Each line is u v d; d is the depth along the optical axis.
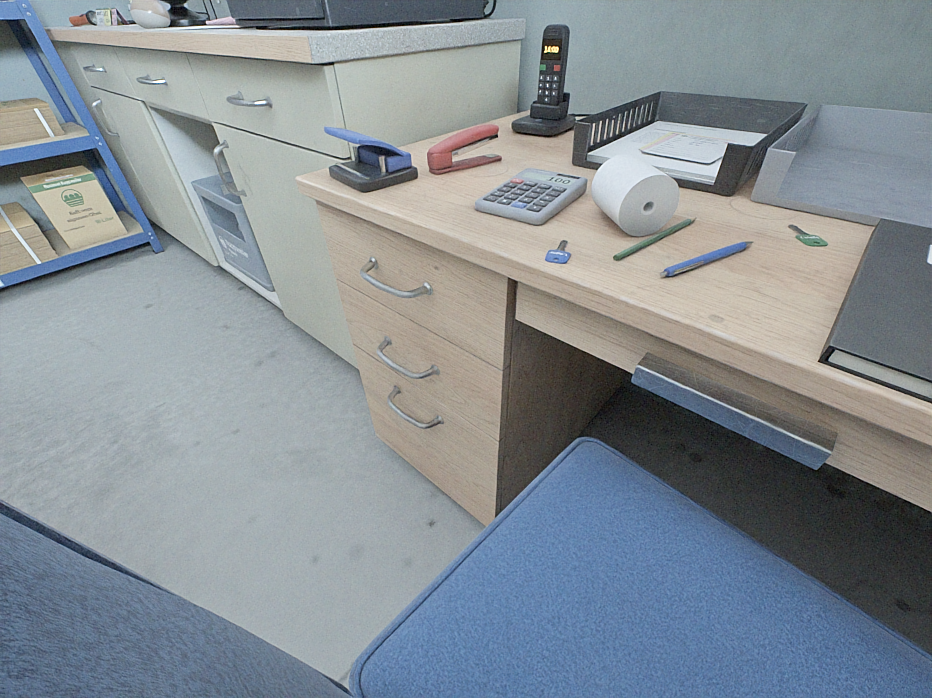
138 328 1.634
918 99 0.641
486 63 0.929
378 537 0.965
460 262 0.533
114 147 1.947
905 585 0.858
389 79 0.771
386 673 0.398
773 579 0.442
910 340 0.295
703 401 0.374
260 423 1.241
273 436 1.202
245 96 0.896
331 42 0.659
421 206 0.561
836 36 0.665
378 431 1.096
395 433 1.016
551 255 0.438
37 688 0.079
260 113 0.890
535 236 0.480
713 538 0.476
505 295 0.508
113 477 1.109
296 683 0.211
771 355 0.315
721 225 0.489
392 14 0.755
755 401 0.364
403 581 0.889
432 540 0.956
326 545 0.953
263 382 1.377
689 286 0.388
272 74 0.787
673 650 0.404
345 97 0.723
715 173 0.584
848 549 0.916
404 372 0.711
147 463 1.141
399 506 1.023
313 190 0.654
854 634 0.406
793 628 0.413
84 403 1.325
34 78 1.890
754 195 0.535
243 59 0.829
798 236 0.457
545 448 0.925
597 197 0.496
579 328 0.463
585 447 0.595
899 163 0.633
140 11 1.083
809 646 0.402
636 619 0.421
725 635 0.412
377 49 0.720
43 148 1.690
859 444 0.328
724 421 0.370
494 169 0.677
